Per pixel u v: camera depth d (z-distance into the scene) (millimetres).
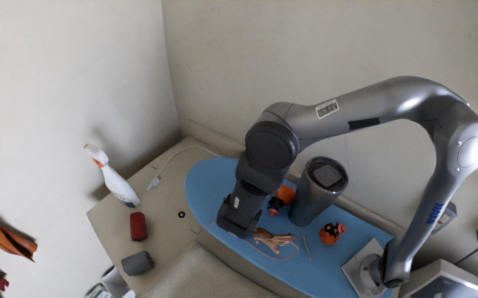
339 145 431
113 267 837
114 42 448
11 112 216
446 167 88
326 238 383
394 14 181
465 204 194
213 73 567
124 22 435
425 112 105
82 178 542
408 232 186
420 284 230
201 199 504
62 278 472
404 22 176
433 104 96
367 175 415
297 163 563
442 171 100
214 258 411
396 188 365
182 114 840
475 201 160
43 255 377
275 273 351
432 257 321
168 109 810
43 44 237
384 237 387
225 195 518
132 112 651
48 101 333
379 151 360
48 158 388
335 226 361
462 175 76
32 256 302
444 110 90
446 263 188
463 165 71
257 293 344
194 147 794
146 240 467
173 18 517
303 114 176
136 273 362
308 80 391
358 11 227
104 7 344
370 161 390
